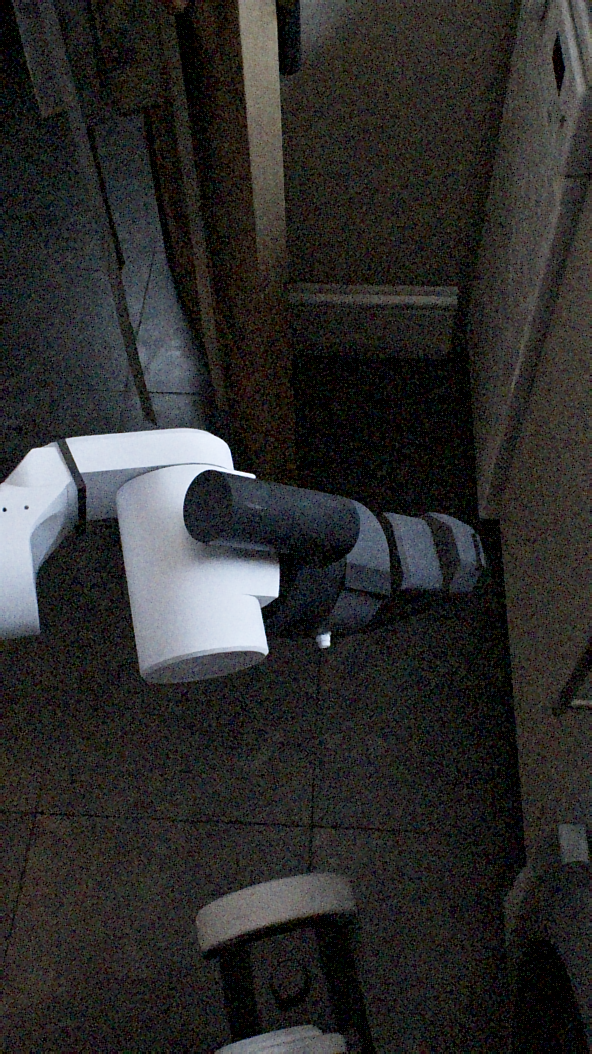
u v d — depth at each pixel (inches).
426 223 60.40
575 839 30.75
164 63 43.80
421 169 57.04
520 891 42.53
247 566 17.95
